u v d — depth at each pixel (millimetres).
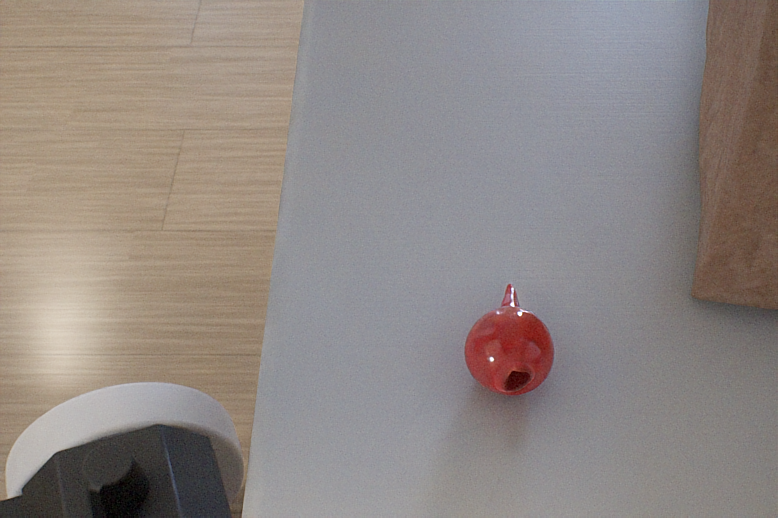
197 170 1347
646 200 219
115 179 1337
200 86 1470
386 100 244
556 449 177
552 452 176
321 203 220
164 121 1417
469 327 196
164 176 1340
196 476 805
